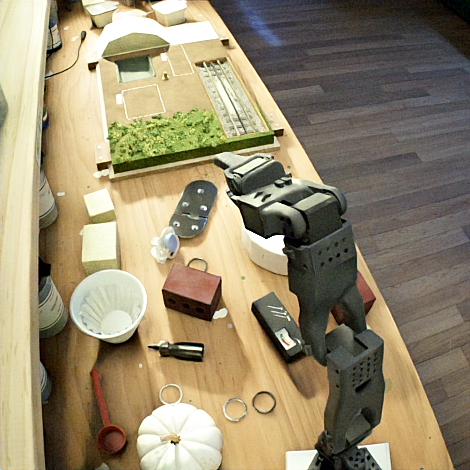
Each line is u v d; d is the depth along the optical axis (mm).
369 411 393
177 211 800
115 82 1053
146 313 677
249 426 541
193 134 890
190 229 768
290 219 331
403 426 500
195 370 606
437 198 1864
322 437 423
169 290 641
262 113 914
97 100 1076
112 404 583
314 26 3045
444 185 1910
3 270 263
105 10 1319
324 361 366
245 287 688
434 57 2669
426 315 1496
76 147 963
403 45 2796
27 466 183
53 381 614
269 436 527
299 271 345
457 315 1467
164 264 735
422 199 1873
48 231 811
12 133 355
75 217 827
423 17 3083
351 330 377
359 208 1888
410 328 1474
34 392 215
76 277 736
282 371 587
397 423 505
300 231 329
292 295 667
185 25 1220
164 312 675
